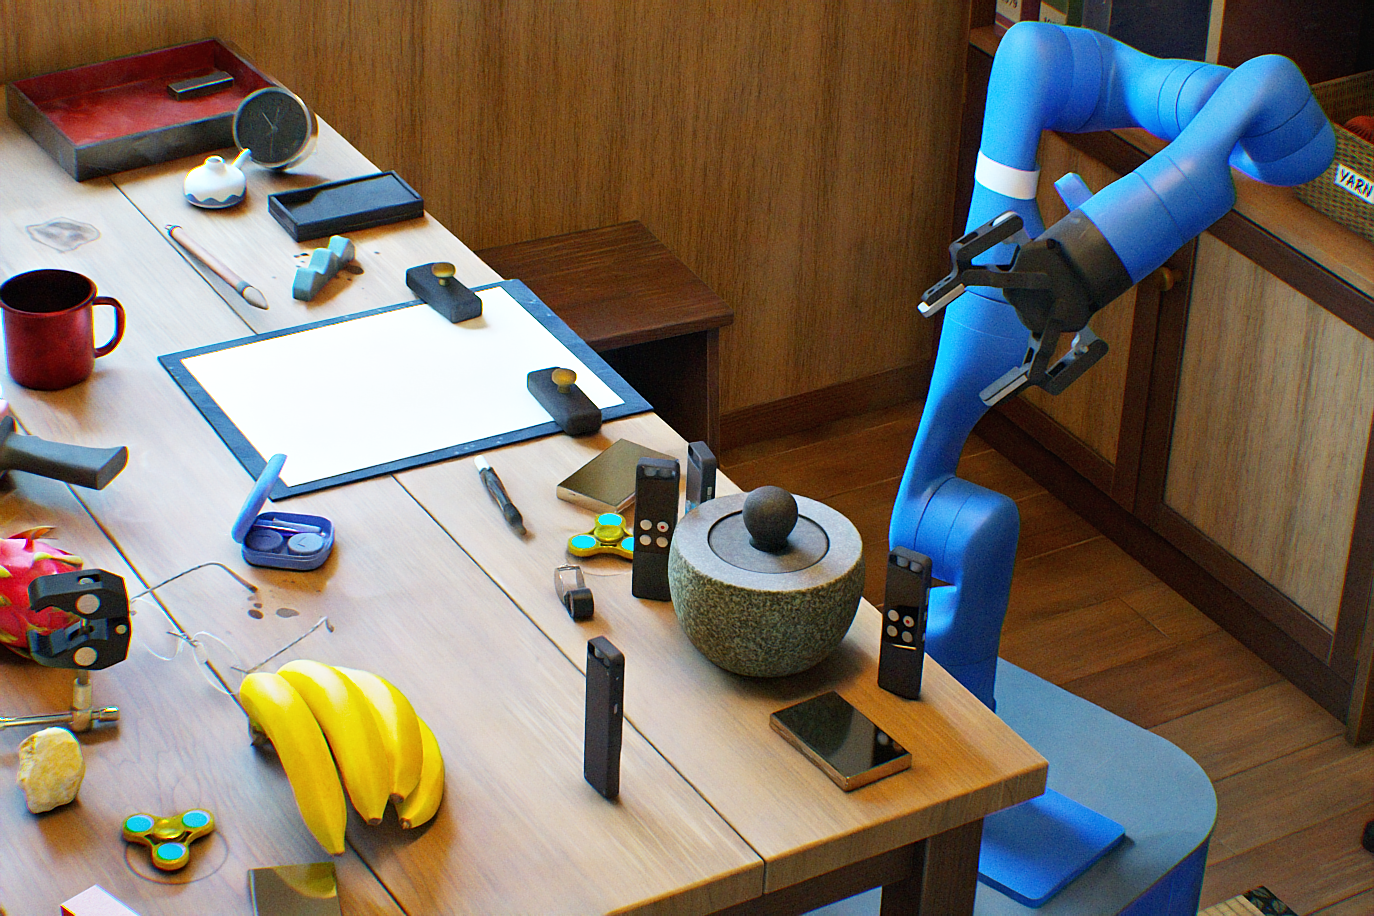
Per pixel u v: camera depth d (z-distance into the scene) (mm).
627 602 2489
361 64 3542
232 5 3417
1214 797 2992
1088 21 3746
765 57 3843
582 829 2234
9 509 2567
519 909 2153
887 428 4181
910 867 2376
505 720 2344
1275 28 3620
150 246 2983
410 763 2205
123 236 2999
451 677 2389
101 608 2247
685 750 2322
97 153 3091
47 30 3311
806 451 4121
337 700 2206
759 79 3855
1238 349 3621
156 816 2223
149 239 2995
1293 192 3548
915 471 2801
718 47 3798
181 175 3118
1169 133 2535
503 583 2505
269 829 2217
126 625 2261
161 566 2504
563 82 3702
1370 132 3520
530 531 2573
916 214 4096
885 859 2356
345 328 2849
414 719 2237
